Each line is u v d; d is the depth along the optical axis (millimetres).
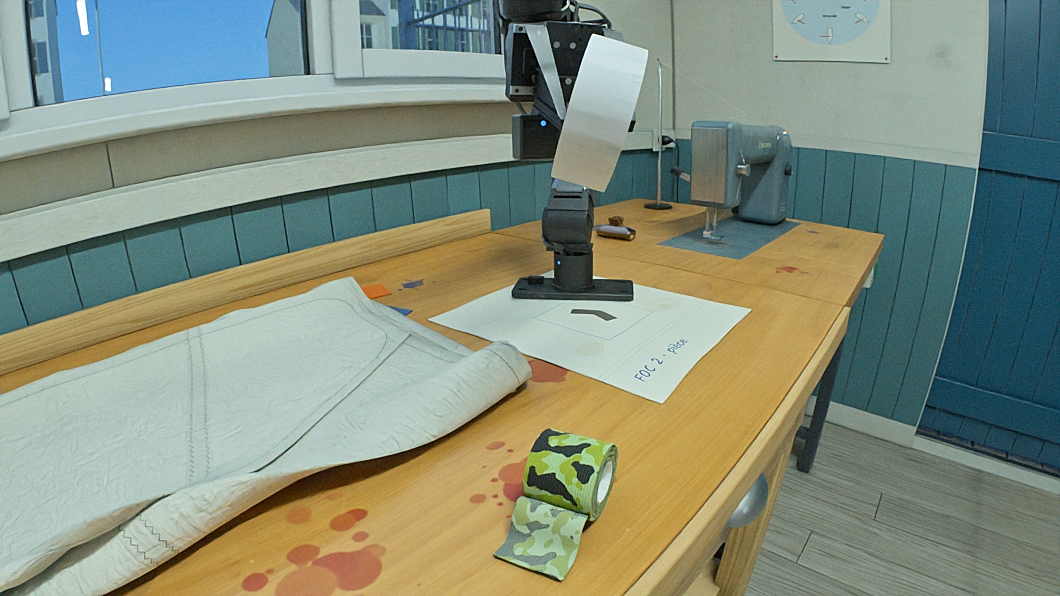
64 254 603
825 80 1364
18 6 479
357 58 923
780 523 1232
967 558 954
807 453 1397
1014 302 1193
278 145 840
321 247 917
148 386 490
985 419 1315
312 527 322
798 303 695
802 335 589
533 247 1066
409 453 410
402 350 581
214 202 760
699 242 1065
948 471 1286
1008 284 1198
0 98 489
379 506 347
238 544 299
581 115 289
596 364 550
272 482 319
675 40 1699
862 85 1283
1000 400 1266
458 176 1157
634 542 305
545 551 301
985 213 1209
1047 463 1165
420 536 318
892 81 1211
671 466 378
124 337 667
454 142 1103
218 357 555
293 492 357
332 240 965
